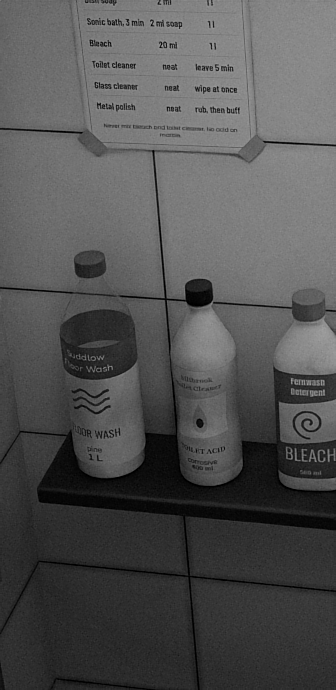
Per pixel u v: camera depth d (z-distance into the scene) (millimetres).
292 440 1562
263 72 1476
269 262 1577
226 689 1878
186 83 1494
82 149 1553
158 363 1663
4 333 1675
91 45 1493
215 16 1455
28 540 1792
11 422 1713
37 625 1841
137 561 1805
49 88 1527
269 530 1746
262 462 1643
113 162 1554
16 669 1776
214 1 1448
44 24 1494
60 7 1483
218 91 1492
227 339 1547
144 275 1612
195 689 1888
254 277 1588
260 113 1498
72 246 1611
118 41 1486
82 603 1853
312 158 1511
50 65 1514
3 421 1688
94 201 1580
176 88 1499
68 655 1900
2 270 1642
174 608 1830
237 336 1627
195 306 1524
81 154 1556
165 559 1795
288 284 1585
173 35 1473
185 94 1500
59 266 1626
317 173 1518
